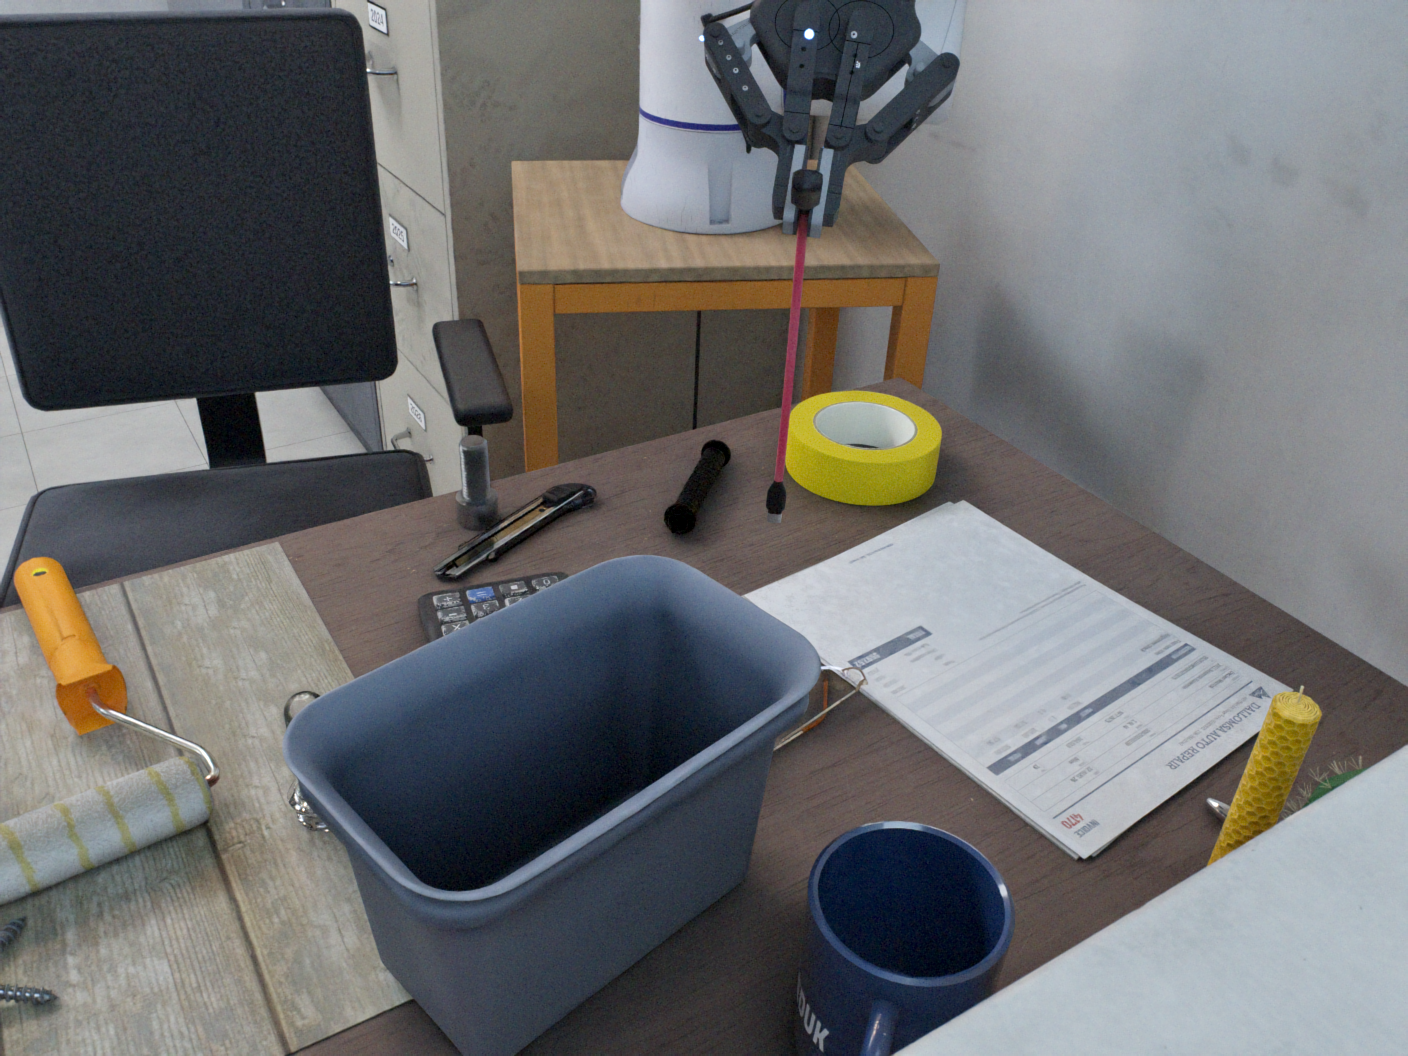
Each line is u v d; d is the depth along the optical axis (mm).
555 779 587
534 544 844
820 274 1247
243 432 1525
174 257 1335
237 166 1316
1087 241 1504
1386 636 1291
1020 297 1628
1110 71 1408
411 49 1620
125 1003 522
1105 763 674
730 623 559
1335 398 1272
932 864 508
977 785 659
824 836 623
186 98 1268
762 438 990
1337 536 1312
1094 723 703
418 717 514
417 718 514
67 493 1392
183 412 2542
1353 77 1166
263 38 1263
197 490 1407
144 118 1266
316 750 476
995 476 952
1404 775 229
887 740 687
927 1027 451
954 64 567
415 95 1652
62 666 667
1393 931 197
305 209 1354
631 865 499
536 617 552
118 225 1305
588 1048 515
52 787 628
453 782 538
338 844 604
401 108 1716
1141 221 1427
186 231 1329
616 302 1231
